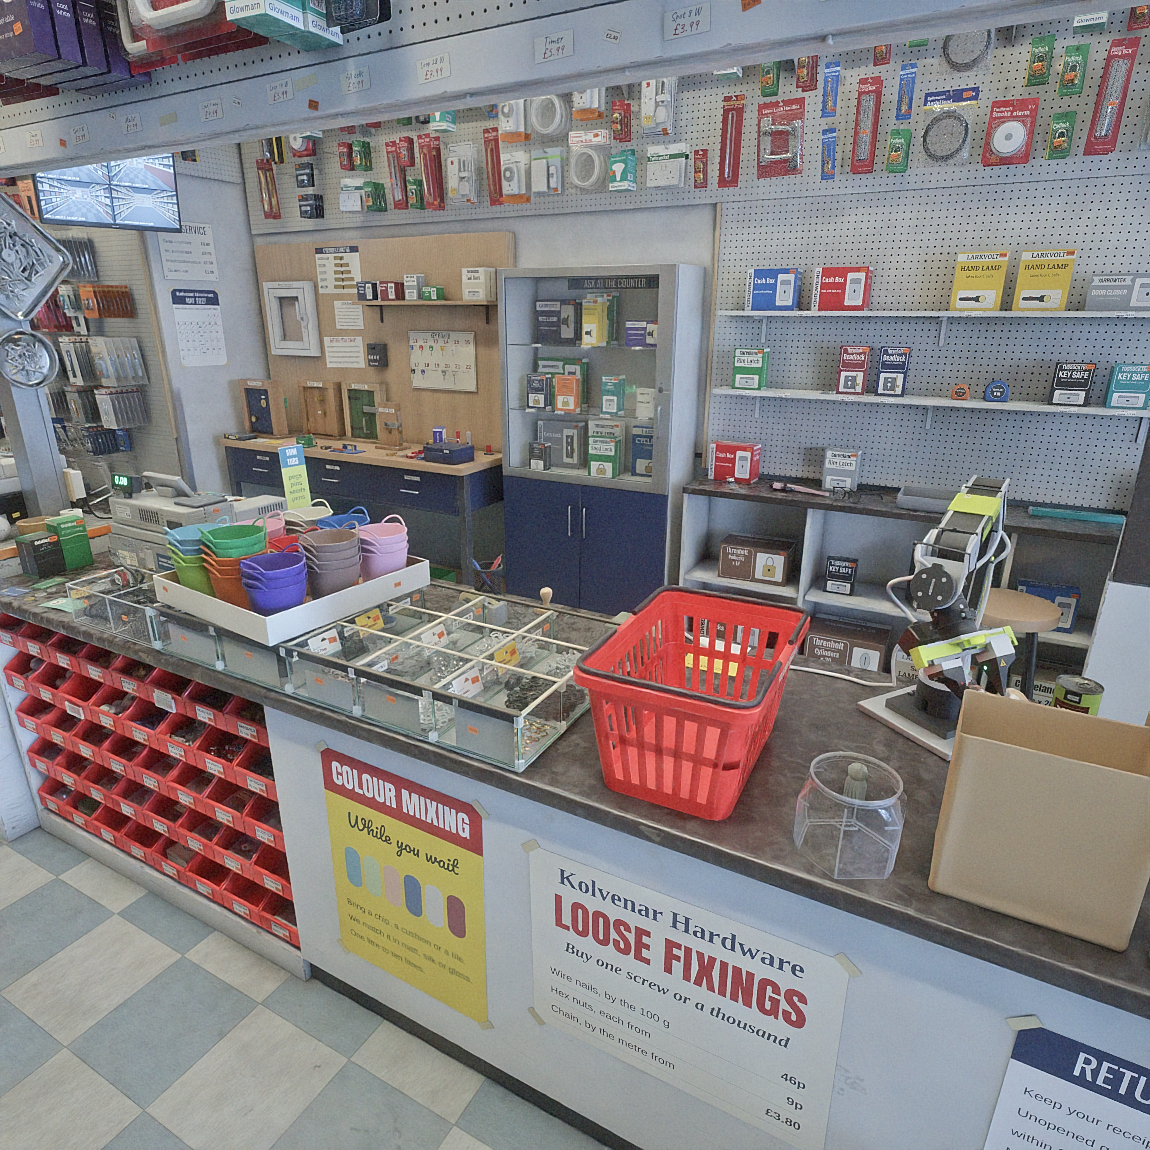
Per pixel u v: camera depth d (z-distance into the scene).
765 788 1.262
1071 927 0.960
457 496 3.712
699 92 3.074
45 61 1.454
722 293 3.263
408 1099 1.628
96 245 4.179
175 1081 1.665
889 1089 1.132
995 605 2.583
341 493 4.101
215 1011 1.831
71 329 4.428
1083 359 2.713
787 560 3.210
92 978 1.921
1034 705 1.031
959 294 2.728
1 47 1.436
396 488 3.893
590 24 1.132
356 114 1.401
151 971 1.942
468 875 1.468
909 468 3.103
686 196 3.218
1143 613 2.268
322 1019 1.811
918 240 2.853
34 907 2.149
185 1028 1.788
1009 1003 0.998
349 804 1.592
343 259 4.140
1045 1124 1.023
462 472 3.626
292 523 1.893
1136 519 2.225
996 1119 1.058
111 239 4.102
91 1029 1.785
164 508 2.167
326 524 1.903
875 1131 1.168
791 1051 1.202
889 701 1.483
